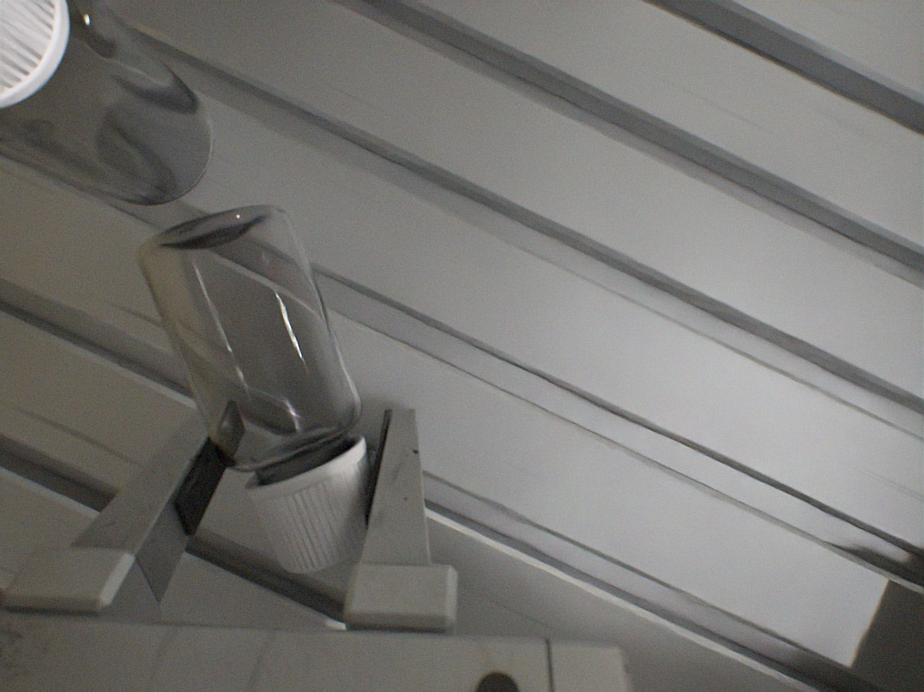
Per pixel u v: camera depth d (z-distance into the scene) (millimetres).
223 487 159
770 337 169
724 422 163
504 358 162
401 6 164
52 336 159
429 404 161
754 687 163
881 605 164
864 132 164
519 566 161
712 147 163
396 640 89
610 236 162
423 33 173
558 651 88
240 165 159
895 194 164
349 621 100
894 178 164
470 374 169
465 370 173
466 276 161
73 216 158
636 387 162
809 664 175
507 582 161
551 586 161
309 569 133
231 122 159
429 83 161
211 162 159
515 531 173
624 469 162
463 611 161
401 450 136
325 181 160
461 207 173
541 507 161
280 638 89
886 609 164
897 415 176
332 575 160
